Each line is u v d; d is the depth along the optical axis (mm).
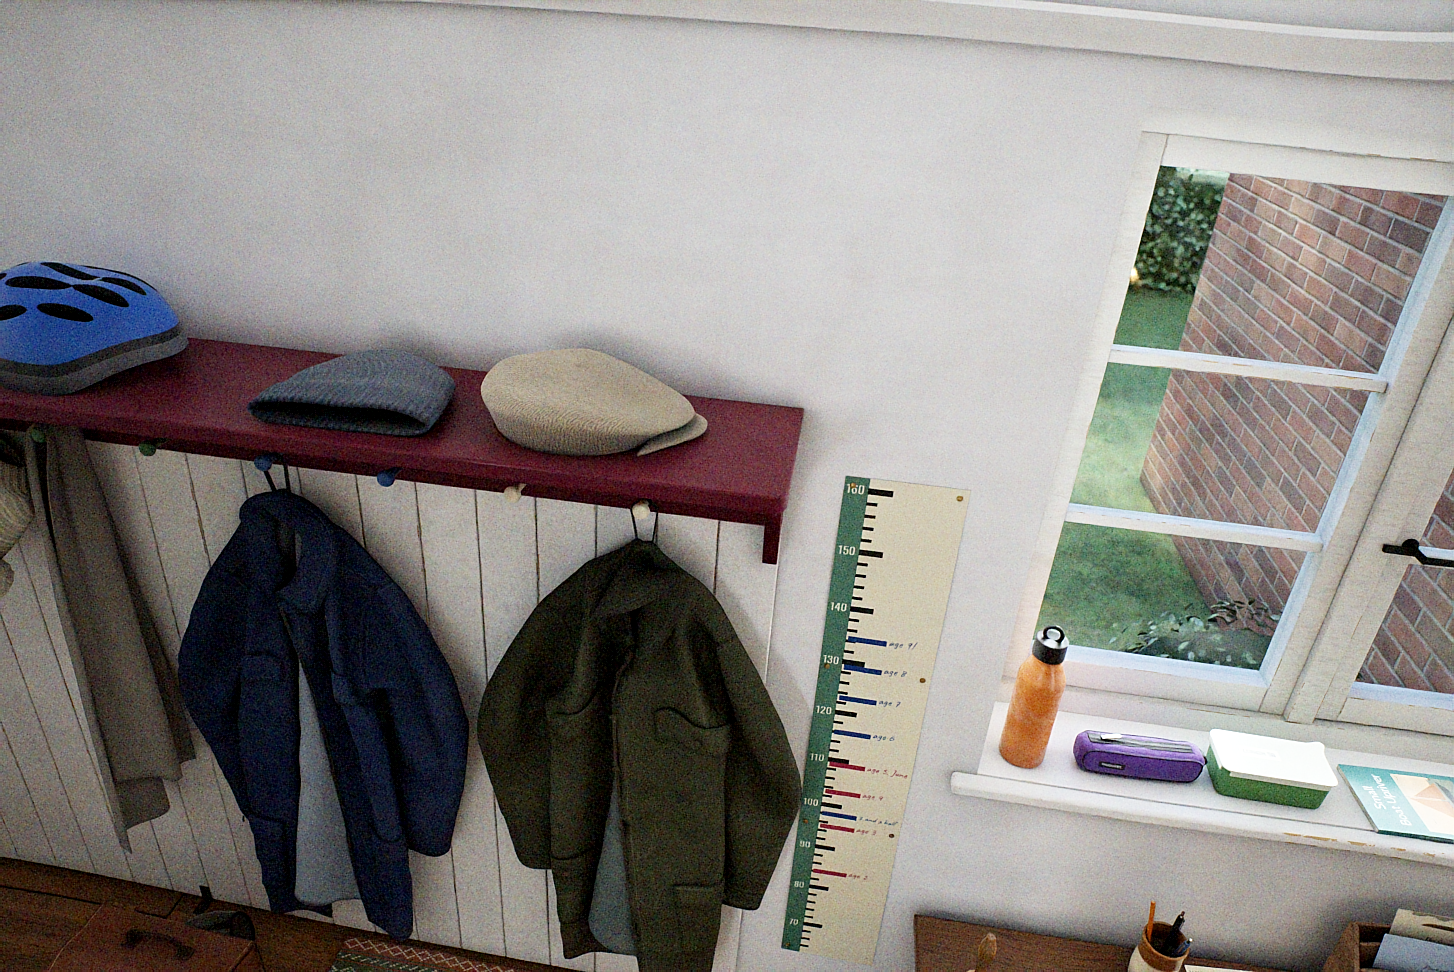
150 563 1553
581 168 1166
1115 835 1530
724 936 1765
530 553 1430
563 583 1397
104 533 1454
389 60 1141
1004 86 1055
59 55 1196
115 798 1608
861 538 1347
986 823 1559
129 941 1599
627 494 1059
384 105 1167
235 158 1226
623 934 1652
